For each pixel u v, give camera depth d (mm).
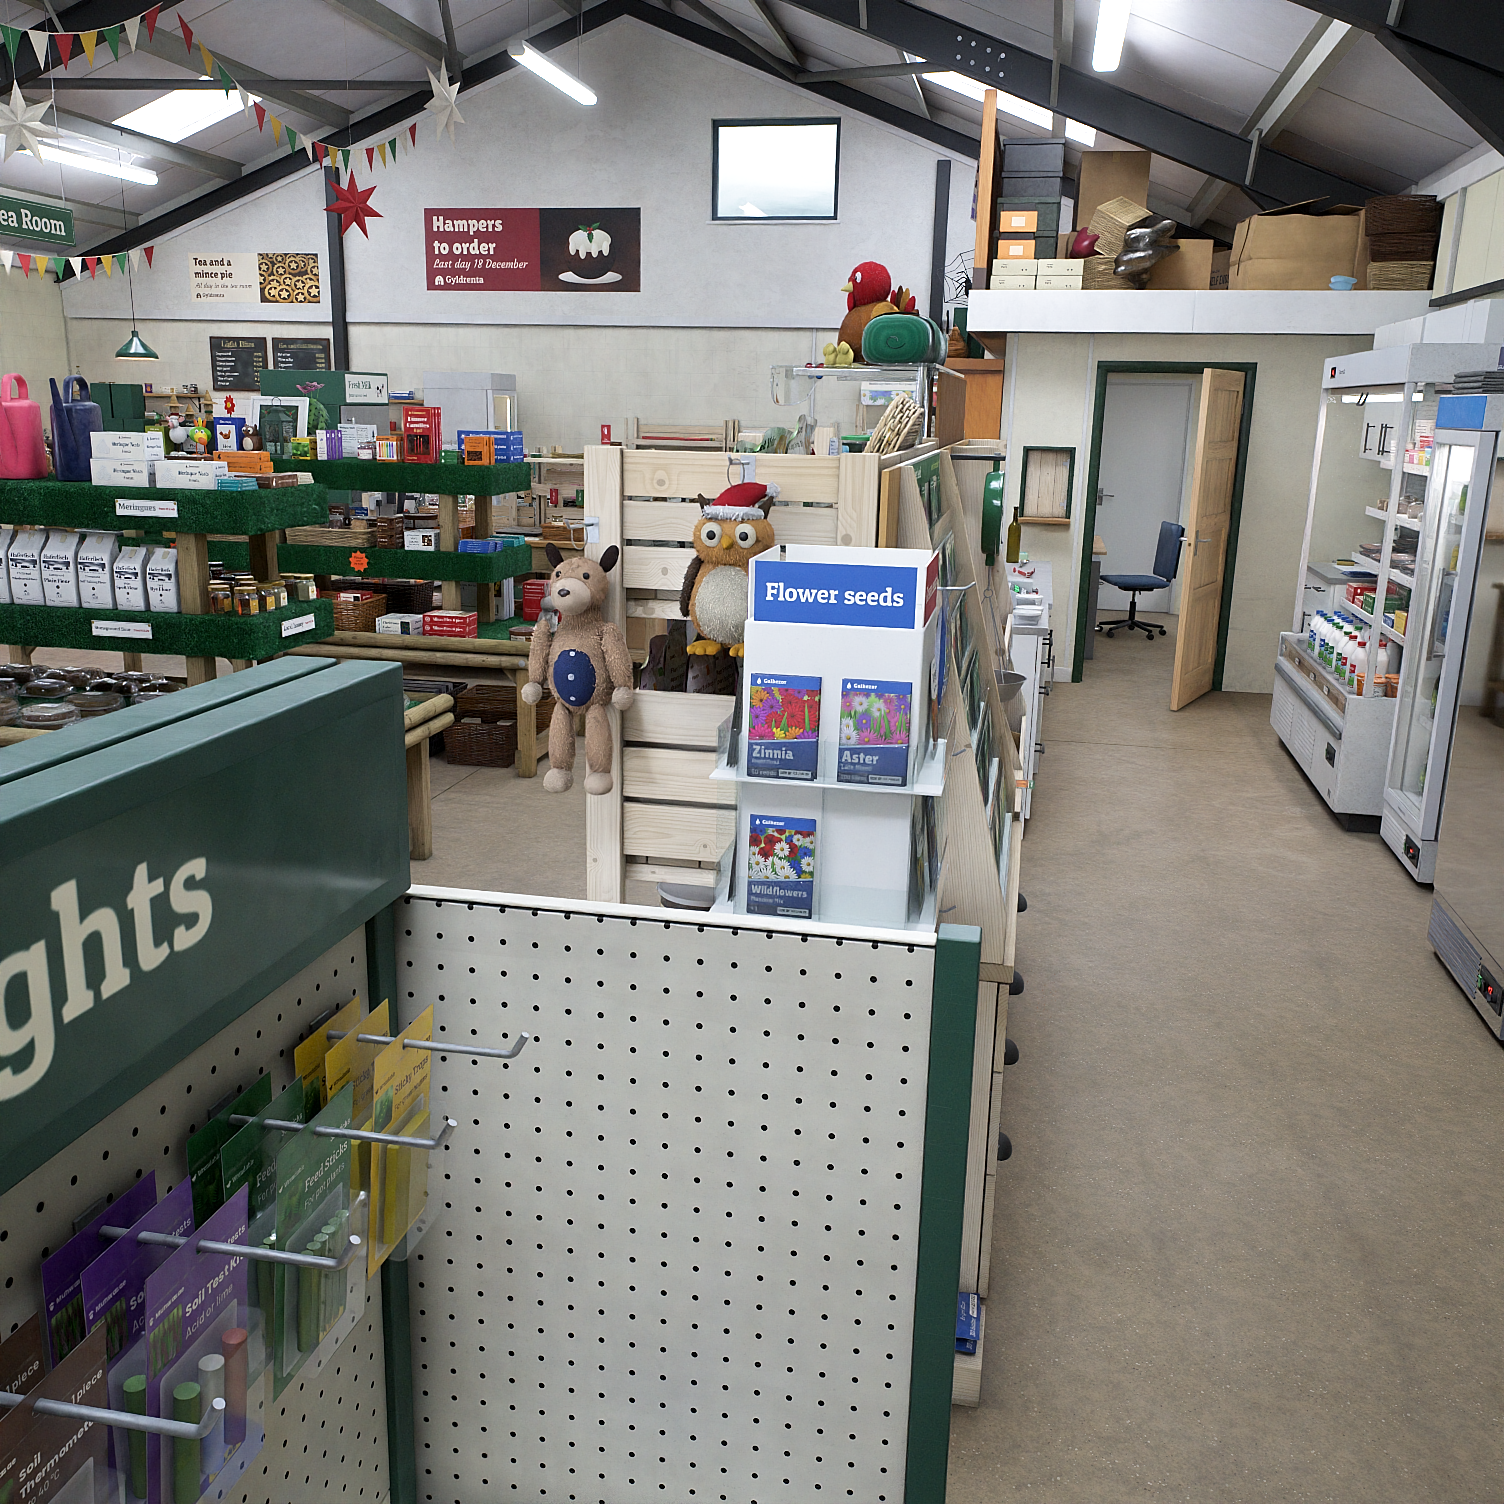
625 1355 1105
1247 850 5823
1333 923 5010
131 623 4707
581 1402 1124
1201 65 8208
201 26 11440
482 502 7107
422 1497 1179
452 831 5844
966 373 8935
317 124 14318
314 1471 1004
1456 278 7689
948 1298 1030
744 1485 1110
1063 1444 2466
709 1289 1075
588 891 2460
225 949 796
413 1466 1160
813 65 13349
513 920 1035
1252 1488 2378
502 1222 1099
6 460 4797
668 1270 1078
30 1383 651
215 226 14925
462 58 13950
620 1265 1086
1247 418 8722
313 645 6748
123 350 13150
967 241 13435
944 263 13430
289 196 14685
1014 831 3344
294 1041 929
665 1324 1090
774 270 13861
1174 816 6288
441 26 13059
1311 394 8629
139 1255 726
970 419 8995
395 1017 1061
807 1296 1059
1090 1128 3544
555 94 13895
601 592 2240
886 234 13569
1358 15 5232
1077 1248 3038
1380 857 5770
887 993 988
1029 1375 2638
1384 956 4716
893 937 978
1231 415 8594
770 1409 1089
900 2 9095
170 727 788
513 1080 1067
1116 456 12392
